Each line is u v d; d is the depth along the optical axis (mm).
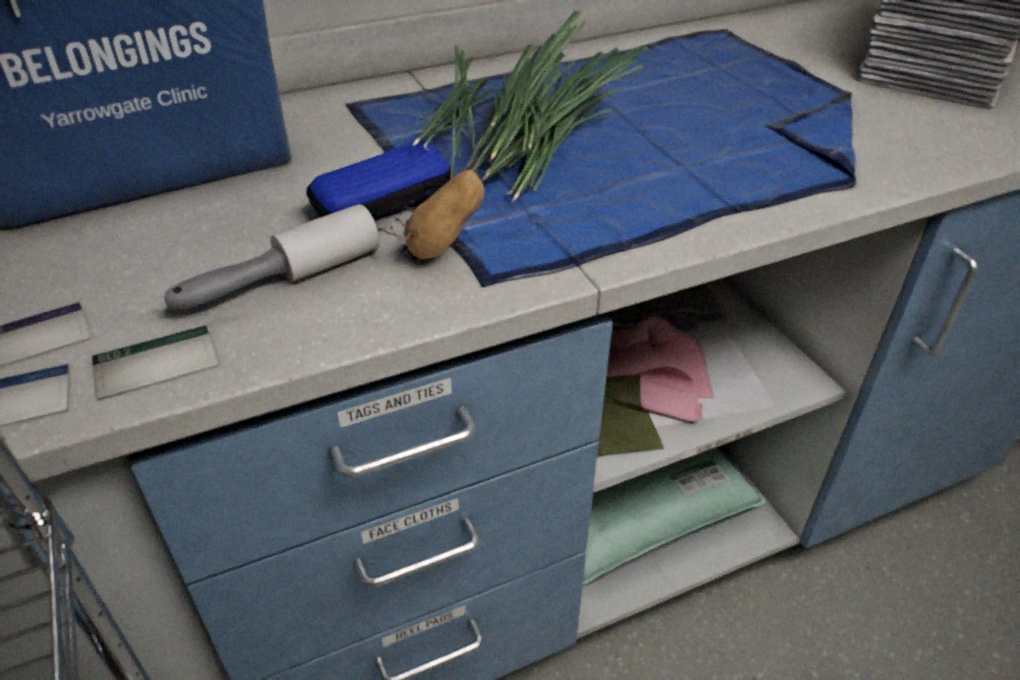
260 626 975
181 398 728
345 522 922
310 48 1173
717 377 1329
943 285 1153
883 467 1453
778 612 1563
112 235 920
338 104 1170
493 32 1275
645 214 945
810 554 1660
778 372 1339
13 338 785
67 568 585
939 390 1356
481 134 1045
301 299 834
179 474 776
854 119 1138
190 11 875
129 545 832
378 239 872
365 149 1071
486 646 1242
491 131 1027
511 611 1208
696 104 1170
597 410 992
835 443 1366
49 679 905
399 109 1155
